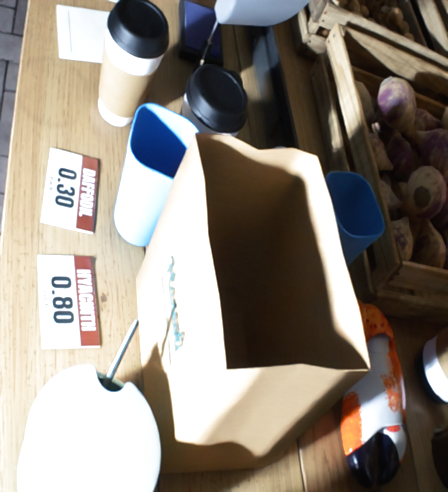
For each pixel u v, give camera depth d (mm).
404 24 948
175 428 410
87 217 547
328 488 520
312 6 782
